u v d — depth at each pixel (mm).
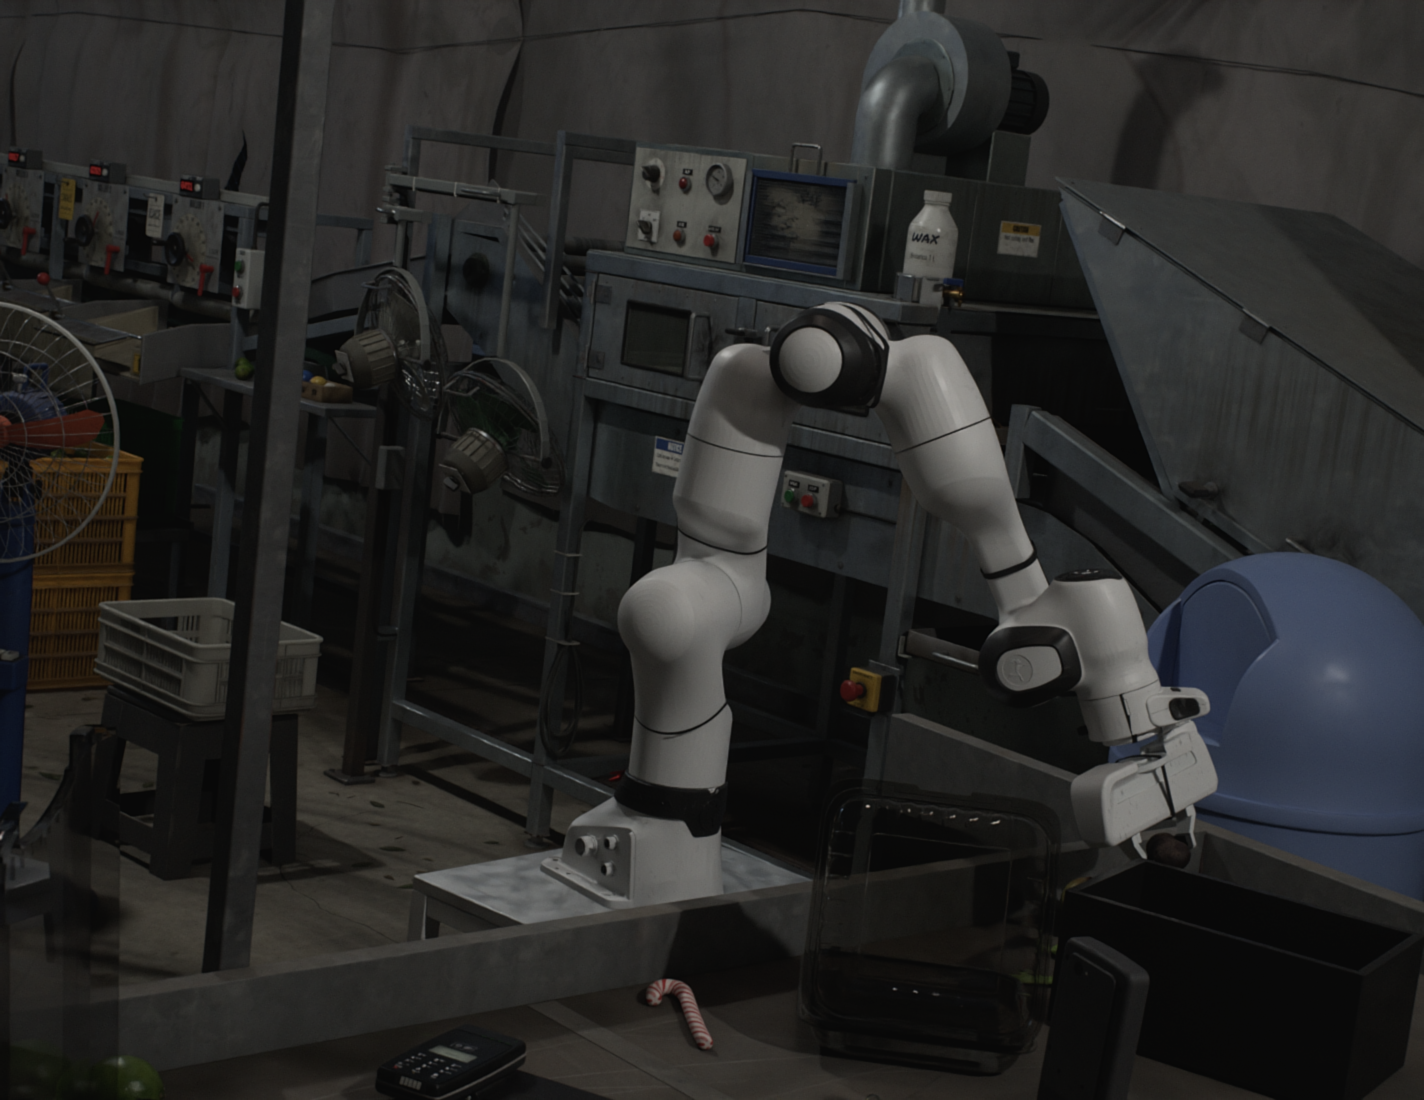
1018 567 2613
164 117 9362
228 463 6191
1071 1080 1867
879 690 4338
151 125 9432
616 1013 2228
